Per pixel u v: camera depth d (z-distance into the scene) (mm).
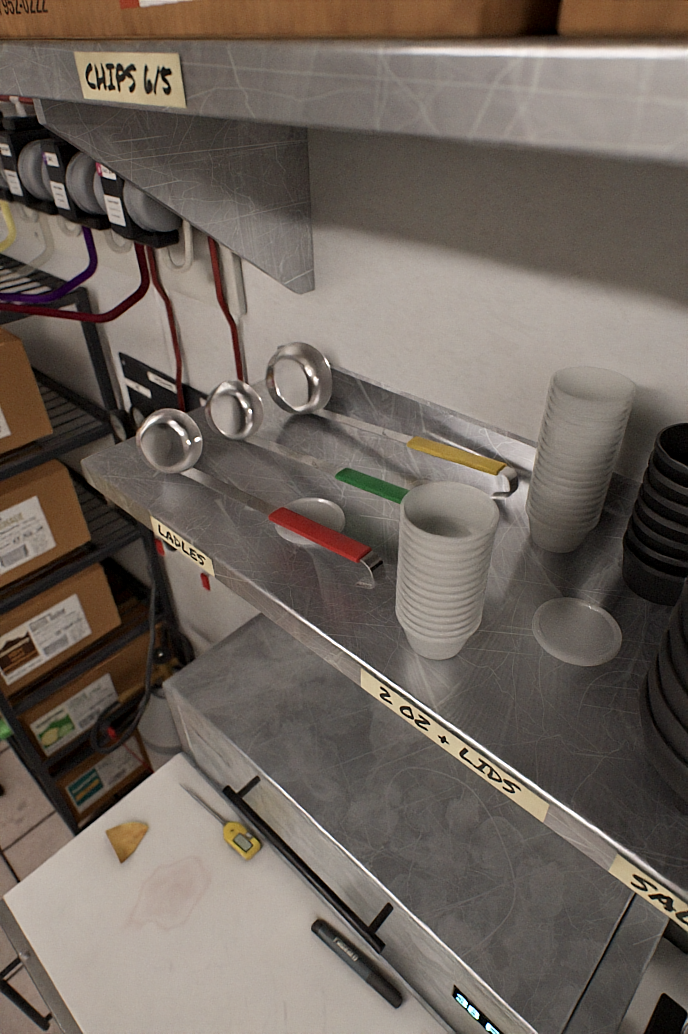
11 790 1917
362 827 735
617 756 394
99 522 1723
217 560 549
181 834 934
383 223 627
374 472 648
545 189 505
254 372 897
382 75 235
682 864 343
